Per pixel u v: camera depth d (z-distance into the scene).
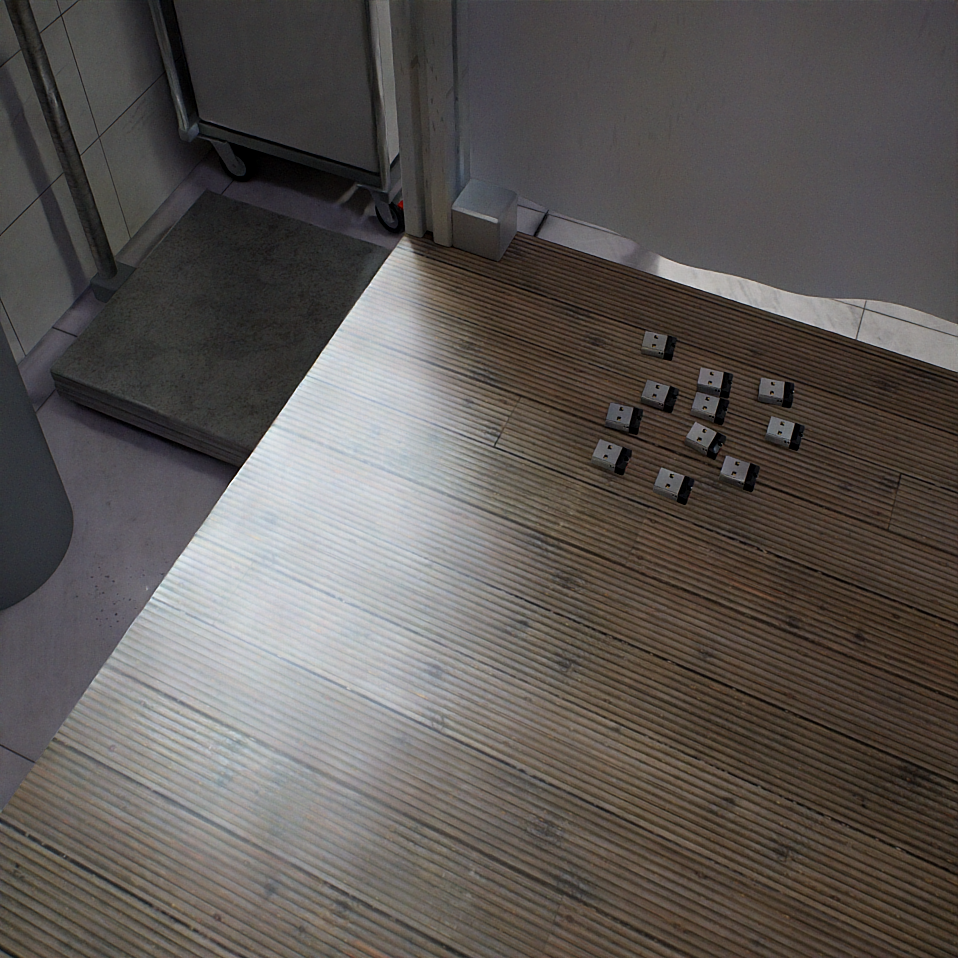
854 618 0.452
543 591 0.460
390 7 0.501
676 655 0.442
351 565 0.469
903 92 0.477
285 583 0.463
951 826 0.399
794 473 0.498
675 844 0.395
